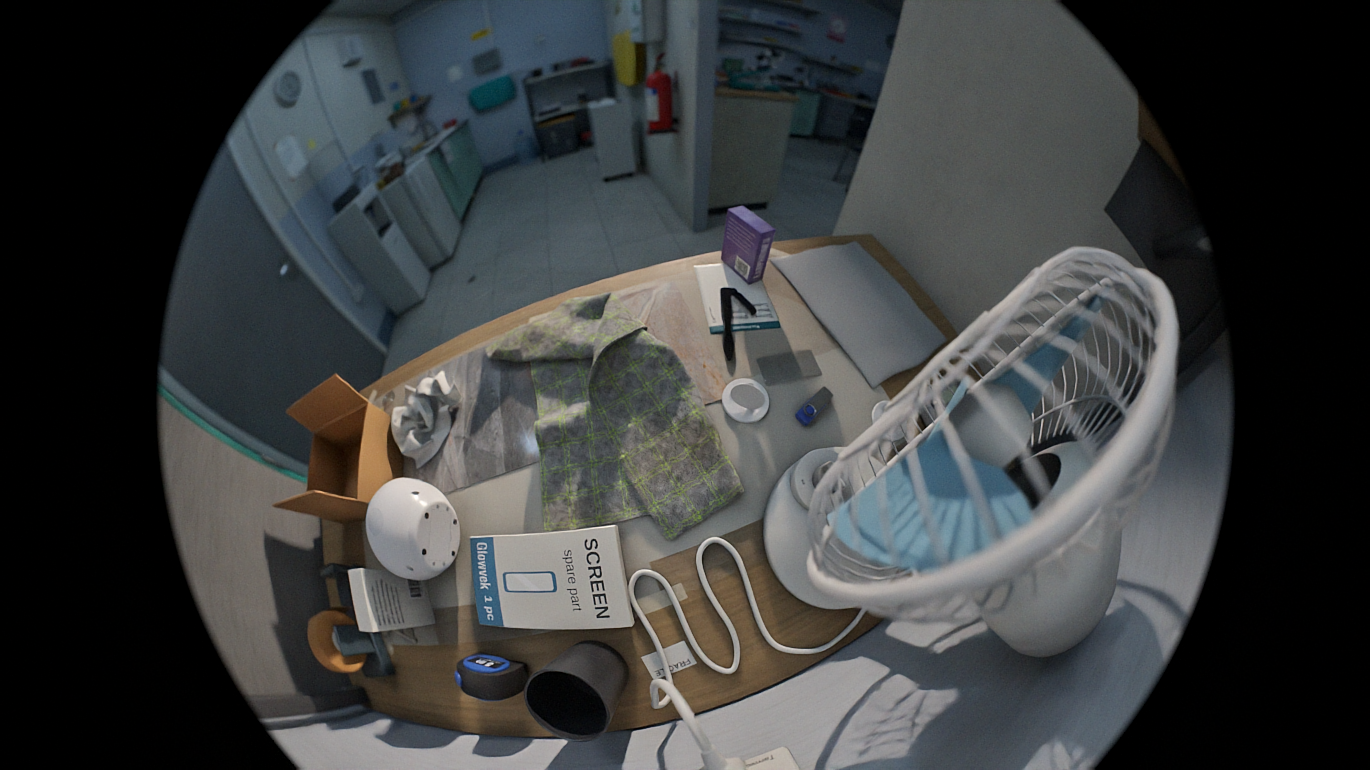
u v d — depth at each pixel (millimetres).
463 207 1955
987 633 122
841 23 1662
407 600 202
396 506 196
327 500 171
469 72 1333
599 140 1811
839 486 102
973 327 92
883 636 227
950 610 191
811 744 119
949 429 60
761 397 341
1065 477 66
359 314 1105
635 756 152
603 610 248
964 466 51
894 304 462
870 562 262
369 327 1208
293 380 558
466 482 313
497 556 265
